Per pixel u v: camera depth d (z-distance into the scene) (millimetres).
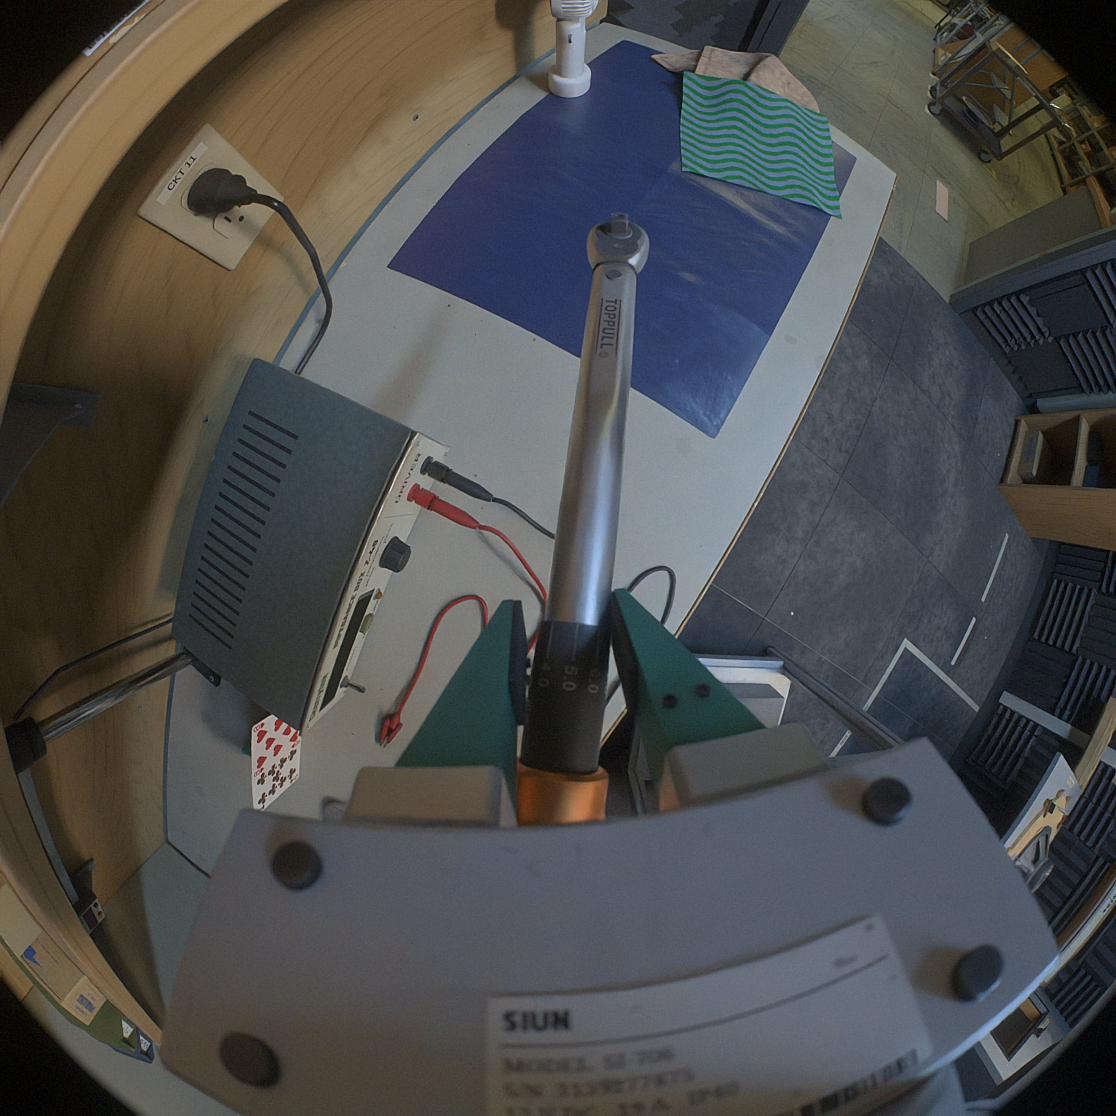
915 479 1195
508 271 340
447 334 349
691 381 356
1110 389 596
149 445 241
